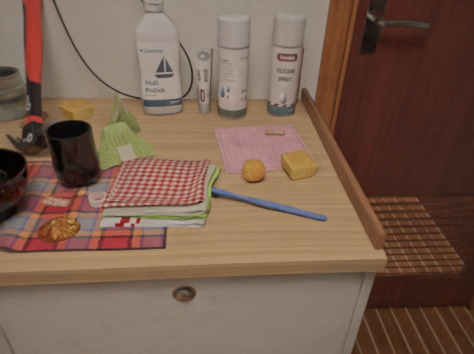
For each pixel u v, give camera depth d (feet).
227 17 2.528
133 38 2.855
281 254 1.789
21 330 1.939
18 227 1.839
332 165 2.413
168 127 2.732
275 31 2.641
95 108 2.923
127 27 2.811
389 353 4.435
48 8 2.707
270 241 1.854
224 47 2.599
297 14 2.661
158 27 2.550
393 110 3.361
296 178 2.263
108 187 2.145
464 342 4.590
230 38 2.550
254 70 3.056
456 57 3.146
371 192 3.839
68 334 1.987
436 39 3.052
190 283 1.855
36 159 2.344
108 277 1.719
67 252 1.754
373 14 2.897
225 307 1.973
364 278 1.937
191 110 2.963
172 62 2.691
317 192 2.183
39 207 1.984
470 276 4.659
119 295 1.860
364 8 2.881
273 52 2.721
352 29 2.908
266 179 2.267
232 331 2.085
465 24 3.009
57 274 1.684
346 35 2.956
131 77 3.011
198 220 1.915
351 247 1.844
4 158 1.975
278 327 2.098
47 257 1.727
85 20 2.765
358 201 2.005
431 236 6.021
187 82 3.066
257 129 2.747
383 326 4.712
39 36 2.502
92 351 2.080
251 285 1.898
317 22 2.897
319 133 2.672
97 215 1.956
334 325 2.126
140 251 1.773
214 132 2.700
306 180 2.273
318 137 2.695
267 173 2.317
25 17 2.531
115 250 1.771
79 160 2.003
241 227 1.926
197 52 2.714
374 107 3.330
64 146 1.939
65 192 2.093
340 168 2.264
